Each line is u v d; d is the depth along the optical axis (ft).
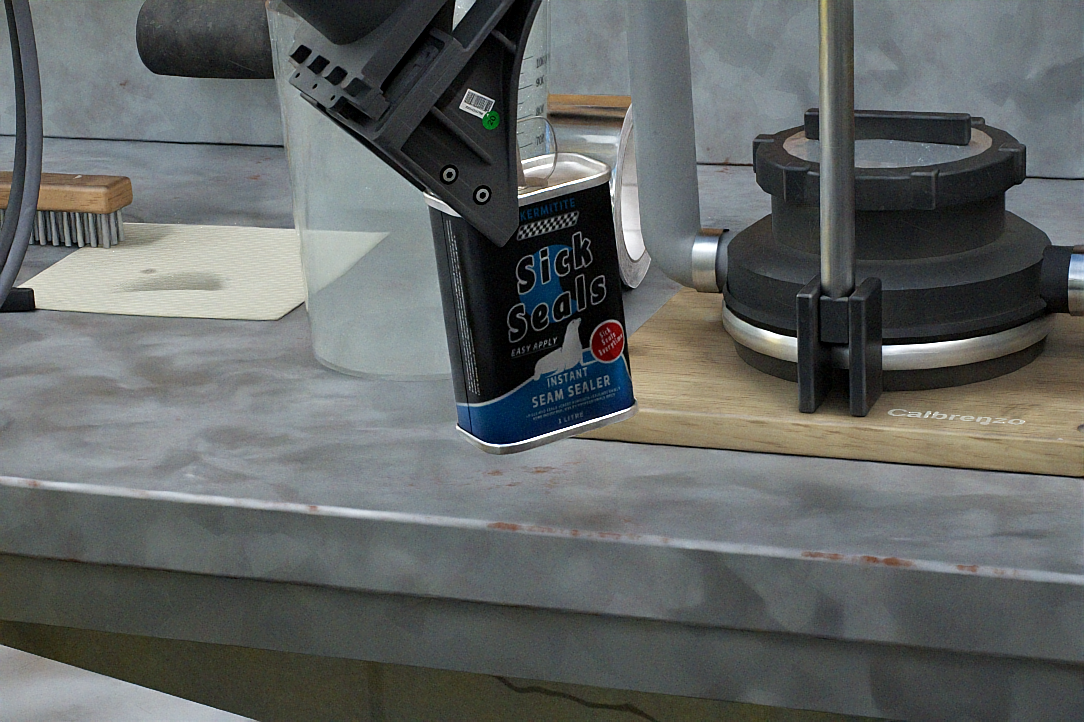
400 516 3.857
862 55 5.558
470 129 3.458
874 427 3.948
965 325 4.053
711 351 4.319
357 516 3.879
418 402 4.329
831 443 3.978
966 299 4.048
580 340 3.653
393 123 3.342
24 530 4.093
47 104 6.278
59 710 3.214
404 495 3.927
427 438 4.161
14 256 3.116
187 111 6.153
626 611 3.772
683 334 4.413
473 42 3.355
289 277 5.052
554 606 3.810
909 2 5.489
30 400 4.433
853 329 3.939
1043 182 5.478
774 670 3.845
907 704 3.788
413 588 3.882
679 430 4.059
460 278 3.590
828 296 3.966
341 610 4.071
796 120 5.651
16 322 4.868
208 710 3.194
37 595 4.262
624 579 3.757
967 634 3.601
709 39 5.663
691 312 4.528
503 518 3.820
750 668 3.858
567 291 3.624
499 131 3.479
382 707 6.541
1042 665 3.698
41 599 4.262
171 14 5.886
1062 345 4.263
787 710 6.156
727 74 5.673
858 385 3.964
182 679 6.725
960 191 4.053
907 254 4.085
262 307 4.869
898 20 5.508
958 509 3.770
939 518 3.741
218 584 4.135
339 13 3.368
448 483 3.966
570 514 3.822
